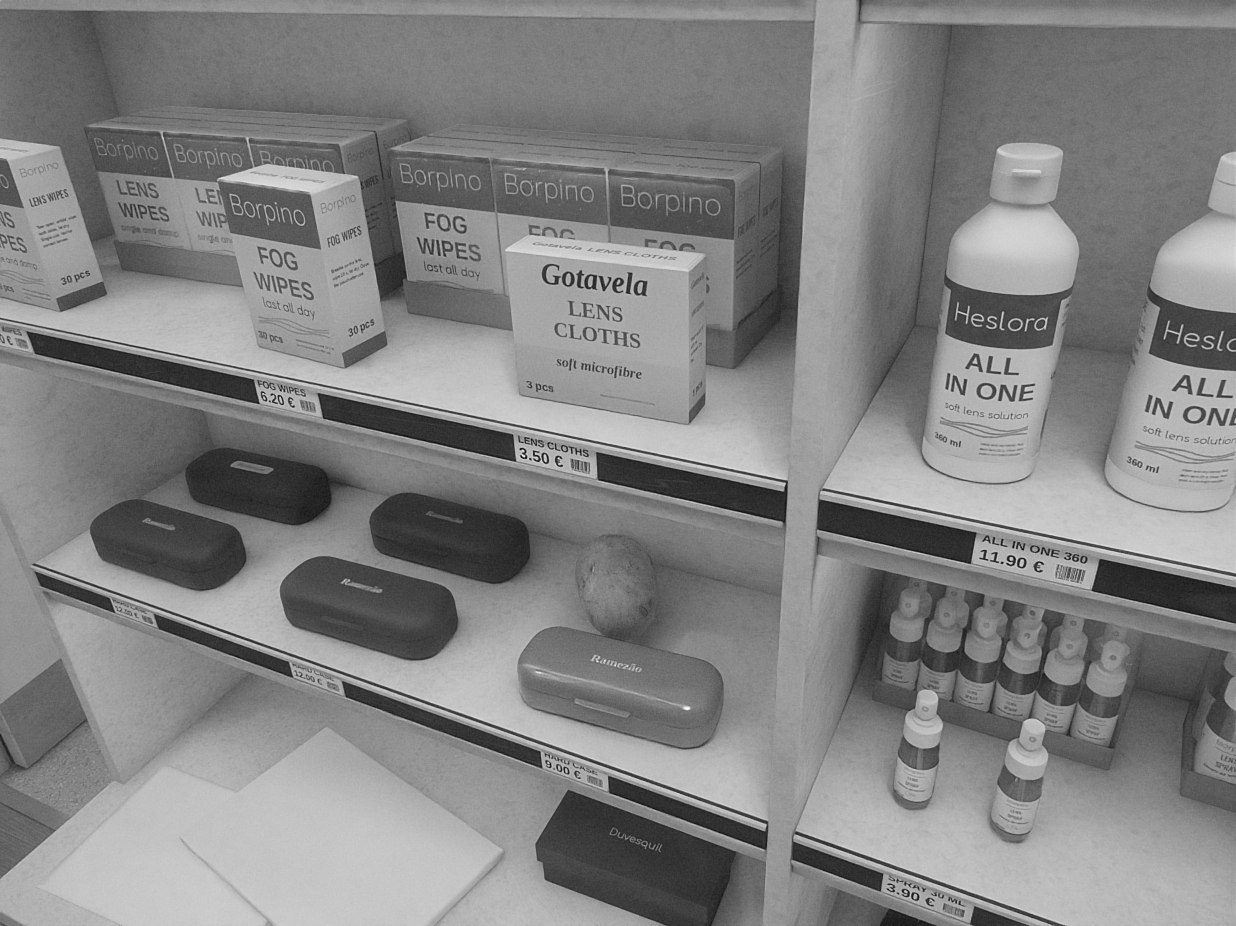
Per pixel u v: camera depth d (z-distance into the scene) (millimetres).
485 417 627
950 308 504
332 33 829
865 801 702
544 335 619
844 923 970
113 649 1107
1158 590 479
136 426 1077
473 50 779
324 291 672
